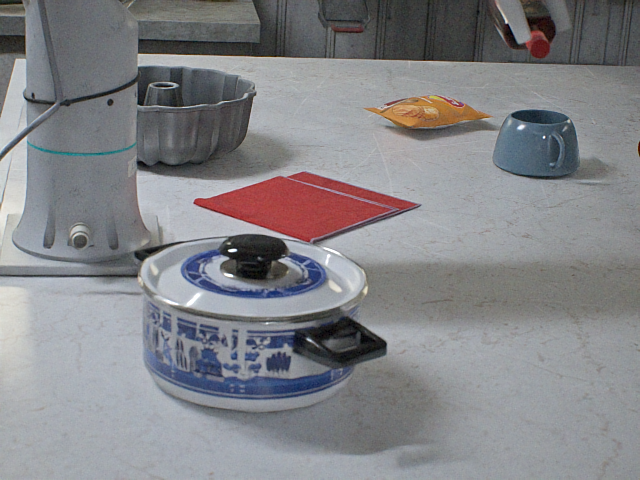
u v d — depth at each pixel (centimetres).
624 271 179.2
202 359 135.4
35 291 162.9
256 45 358.1
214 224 187.2
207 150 206.6
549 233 191.1
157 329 138.3
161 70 224.9
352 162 216.5
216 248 151.4
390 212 194.2
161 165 209.9
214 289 137.8
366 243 183.6
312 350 132.6
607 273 178.3
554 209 200.7
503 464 130.9
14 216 182.1
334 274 145.5
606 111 253.7
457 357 152.3
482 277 174.6
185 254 149.4
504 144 215.6
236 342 134.0
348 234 186.5
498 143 217.2
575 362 152.8
